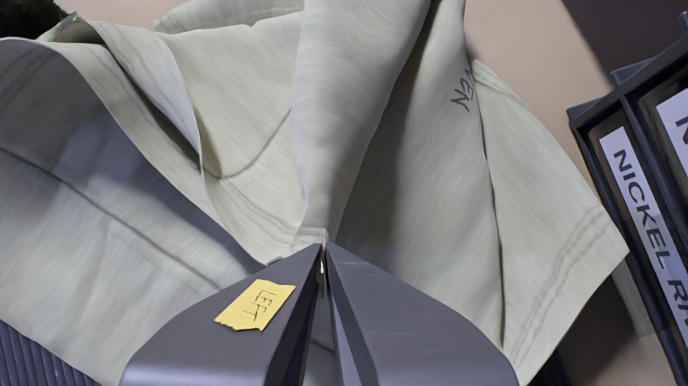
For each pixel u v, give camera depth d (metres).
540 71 0.207
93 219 0.198
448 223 0.181
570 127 0.201
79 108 0.198
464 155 0.183
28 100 0.188
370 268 0.117
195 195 0.181
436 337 0.081
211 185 0.157
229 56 0.200
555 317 0.171
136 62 0.177
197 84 0.195
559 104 0.204
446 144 0.181
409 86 0.178
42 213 0.201
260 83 0.196
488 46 0.209
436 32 0.182
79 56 0.170
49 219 0.201
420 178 0.179
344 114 0.153
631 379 0.186
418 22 0.176
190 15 0.208
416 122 0.178
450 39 0.182
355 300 0.097
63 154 0.200
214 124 0.189
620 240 0.169
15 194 0.199
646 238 0.175
